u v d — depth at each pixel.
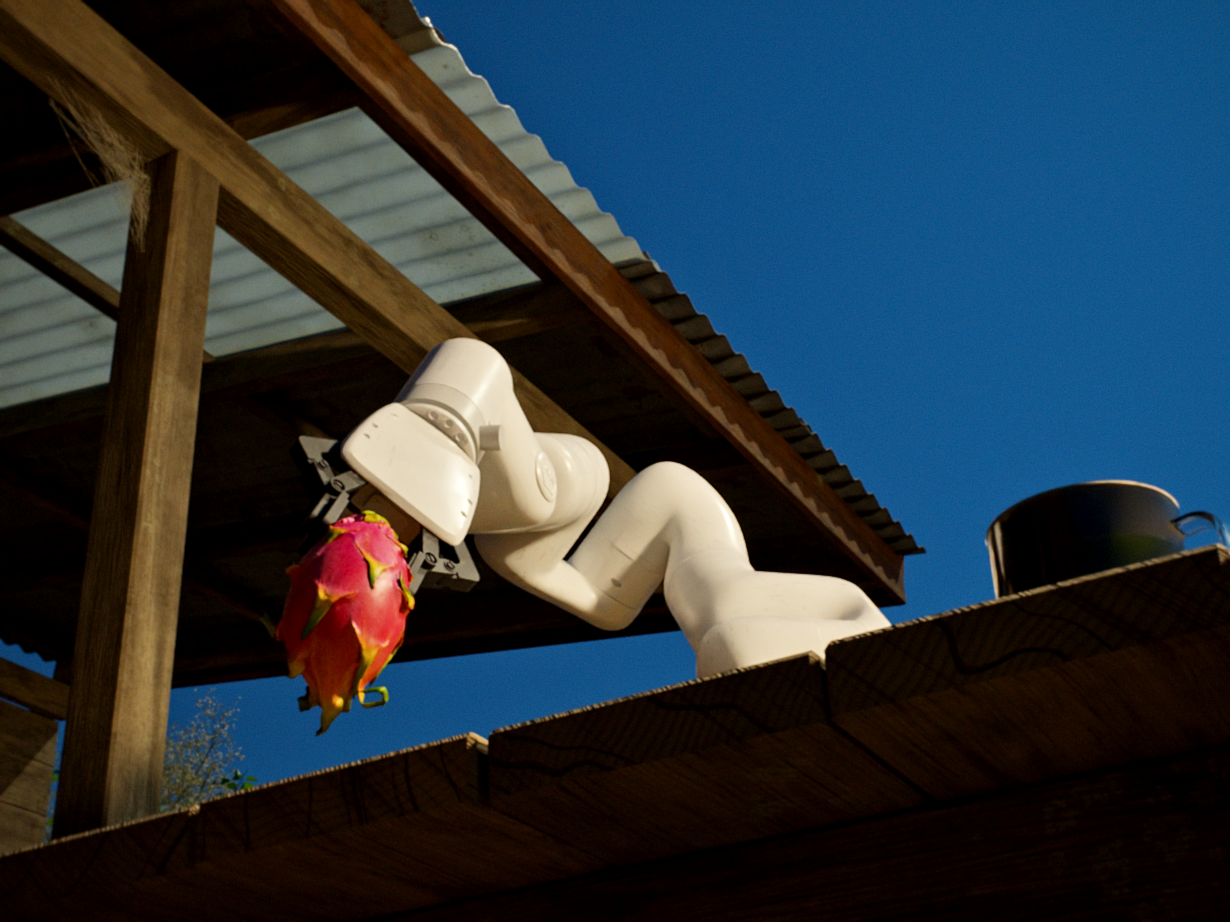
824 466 3.545
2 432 3.507
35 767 4.893
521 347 3.201
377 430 1.131
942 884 0.683
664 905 0.741
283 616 0.993
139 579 2.013
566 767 0.671
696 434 3.480
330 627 0.972
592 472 1.512
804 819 0.714
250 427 3.612
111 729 1.912
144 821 0.774
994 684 0.595
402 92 2.396
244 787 8.727
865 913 0.694
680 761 0.649
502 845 0.728
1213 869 0.634
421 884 0.774
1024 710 0.614
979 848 0.682
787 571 3.925
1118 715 0.622
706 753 0.644
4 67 2.571
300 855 0.729
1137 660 0.577
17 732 4.870
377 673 1.013
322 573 0.982
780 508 3.790
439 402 1.188
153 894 0.770
